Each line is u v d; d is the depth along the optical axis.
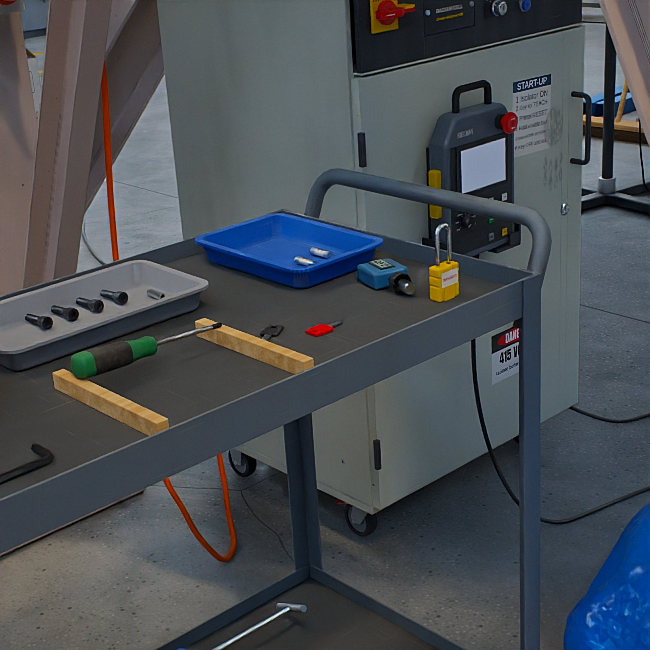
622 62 1.246
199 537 2.456
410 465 2.451
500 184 2.339
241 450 2.722
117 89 2.697
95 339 1.486
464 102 2.307
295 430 2.052
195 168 2.534
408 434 2.424
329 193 2.246
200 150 2.503
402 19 2.147
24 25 9.971
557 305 2.670
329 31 2.121
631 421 2.973
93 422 1.293
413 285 1.575
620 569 1.942
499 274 1.613
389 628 2.002
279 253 1.781
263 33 2.251
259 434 1.296
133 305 1.613
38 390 1.380
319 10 2.124
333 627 2.014
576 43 2.498
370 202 2.197
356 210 2.208
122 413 1.281
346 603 2.074
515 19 2.353
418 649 1.946
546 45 2.434
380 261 1.646
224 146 2.439
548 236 1.604
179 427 1.218
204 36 2.382
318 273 1.638
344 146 2.179
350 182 1.853
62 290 1.610
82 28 1.965
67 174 2.143
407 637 1.977
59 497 1.138
